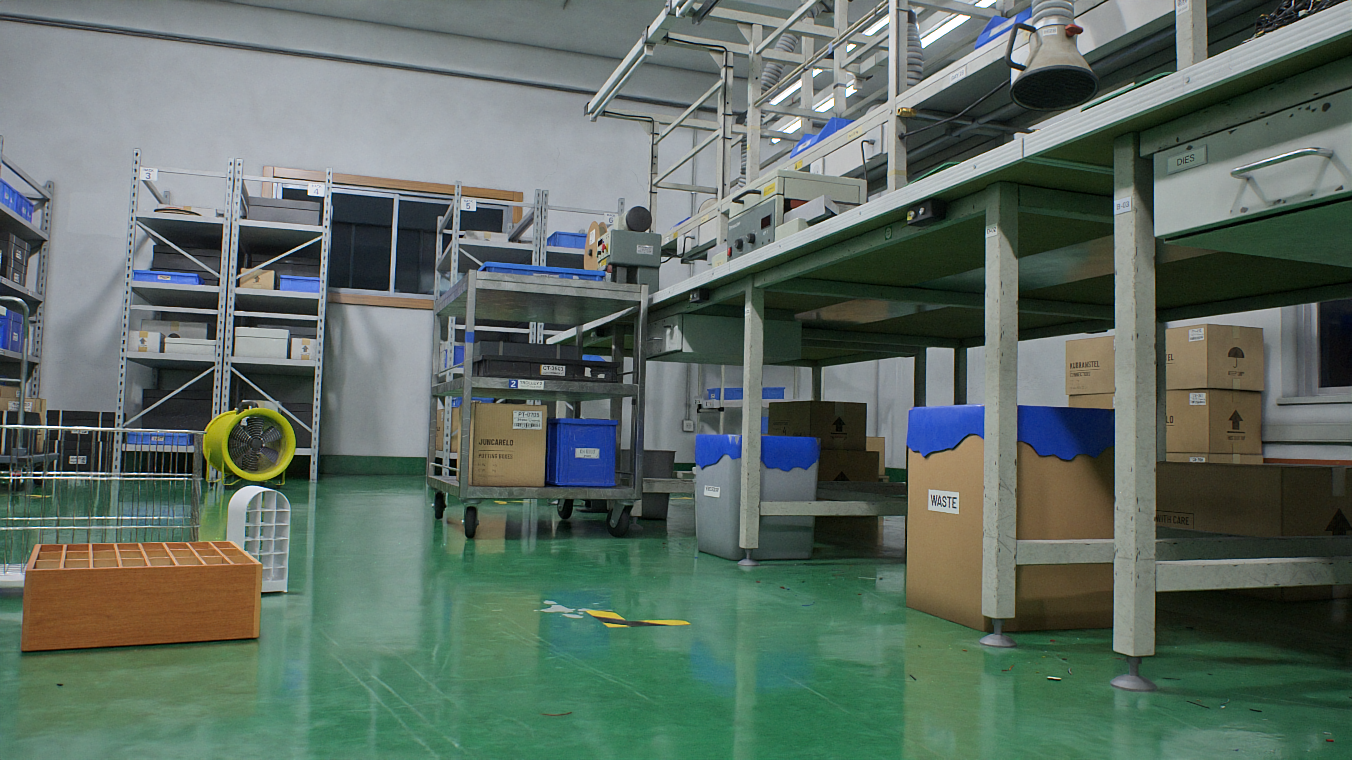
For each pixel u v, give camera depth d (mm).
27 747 959
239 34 7304
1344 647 1659
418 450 7659
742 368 8562
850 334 3929
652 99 8369
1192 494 2413
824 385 8072
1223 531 2325
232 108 7347
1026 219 1944
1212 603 2137
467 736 1060
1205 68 1196
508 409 3135
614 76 4506
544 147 8101
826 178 2688
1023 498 1782
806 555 2793
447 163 7842
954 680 1379
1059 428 1807
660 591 2131
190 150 7240
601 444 3272
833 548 3118
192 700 1156
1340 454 4760
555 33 7755
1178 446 5184
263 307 6850
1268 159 1134
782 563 2691
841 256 2201
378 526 3401
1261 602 2163
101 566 1502
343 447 7483
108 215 7041
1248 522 2263
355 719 1107
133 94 7132
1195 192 1275
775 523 2760
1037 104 2053
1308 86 1132
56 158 6949
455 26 7663
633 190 8328
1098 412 1833
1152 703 1269
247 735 1032
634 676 1356
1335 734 1132
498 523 3667
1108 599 1821
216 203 7280
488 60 7898
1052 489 1800
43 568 1462
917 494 1991
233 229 6181
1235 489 2300
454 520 3736
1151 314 1374
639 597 2041
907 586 2011
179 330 6440
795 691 1297
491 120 7972
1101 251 2229
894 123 2827
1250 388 5095
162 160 7175
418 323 7708
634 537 3295
